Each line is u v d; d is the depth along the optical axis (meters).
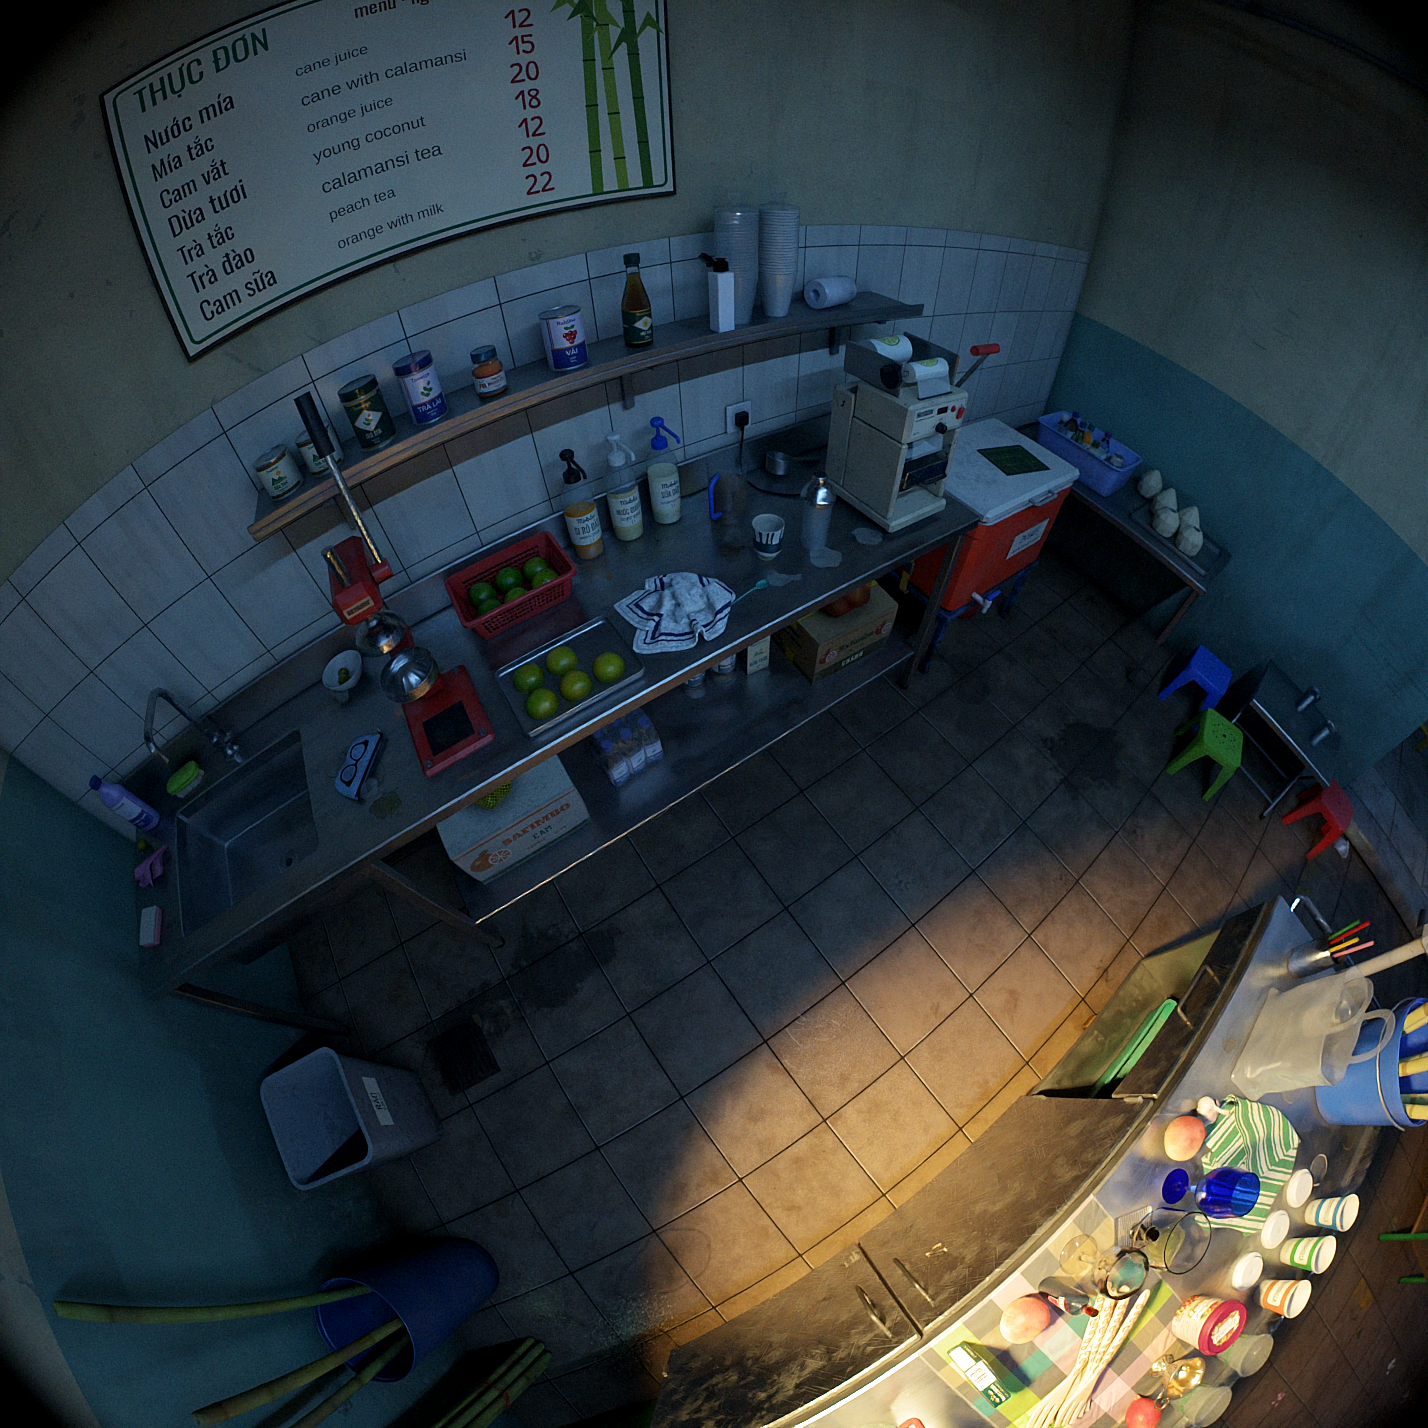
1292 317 1.018
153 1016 0.770
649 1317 0.996
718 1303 1.028
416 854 1.796
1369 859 1.538
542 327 0.860
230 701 1.008
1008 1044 1.423
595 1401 0.806
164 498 0.649
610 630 1.209
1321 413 1.128
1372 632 1.292
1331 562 1.372
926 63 0.730
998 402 2.040
